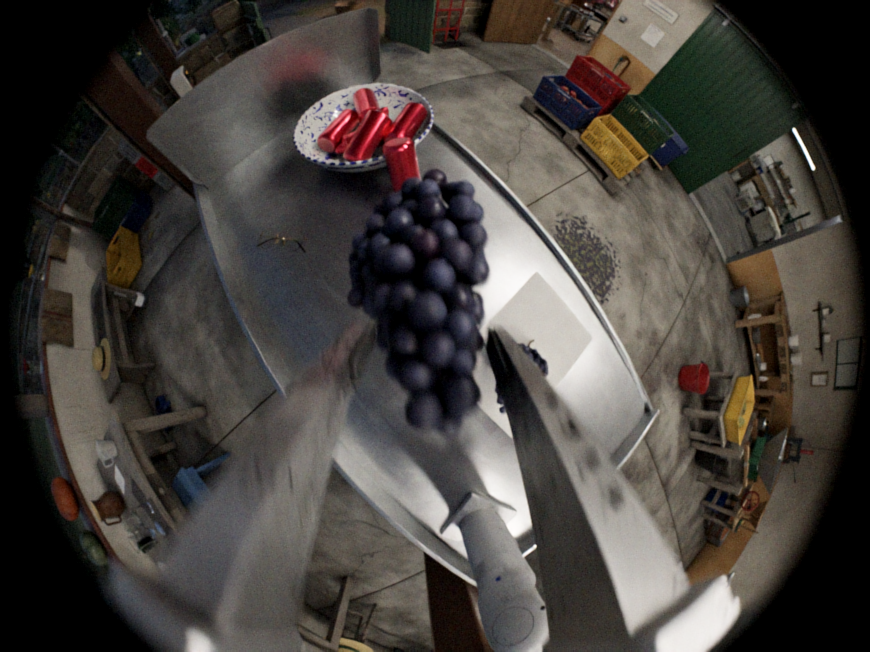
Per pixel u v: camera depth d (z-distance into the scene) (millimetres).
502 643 123
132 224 1043
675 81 949
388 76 1580
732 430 971
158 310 1155
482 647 227
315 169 490
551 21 1660
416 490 440
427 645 1040
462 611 357
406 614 1100
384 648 973
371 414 449
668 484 1438
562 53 2062
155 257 1181
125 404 800
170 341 1153
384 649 960
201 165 376
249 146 455
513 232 520
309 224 475
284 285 456
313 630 789
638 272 1584
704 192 2035
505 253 512
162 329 1149
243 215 460
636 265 1590
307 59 326
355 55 392
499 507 434
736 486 929
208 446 1119
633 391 515
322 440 53
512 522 450
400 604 1114
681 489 1453
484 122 1589
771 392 1286
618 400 507
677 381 1539
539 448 52
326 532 1156
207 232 379
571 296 519
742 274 1660
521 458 61
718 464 1296
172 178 574
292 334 449
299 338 449
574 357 503
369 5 1908
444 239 104
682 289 1654
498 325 492
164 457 948
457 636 280
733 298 1768
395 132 408
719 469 1239
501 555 282
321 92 455
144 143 302
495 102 1643
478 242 107
